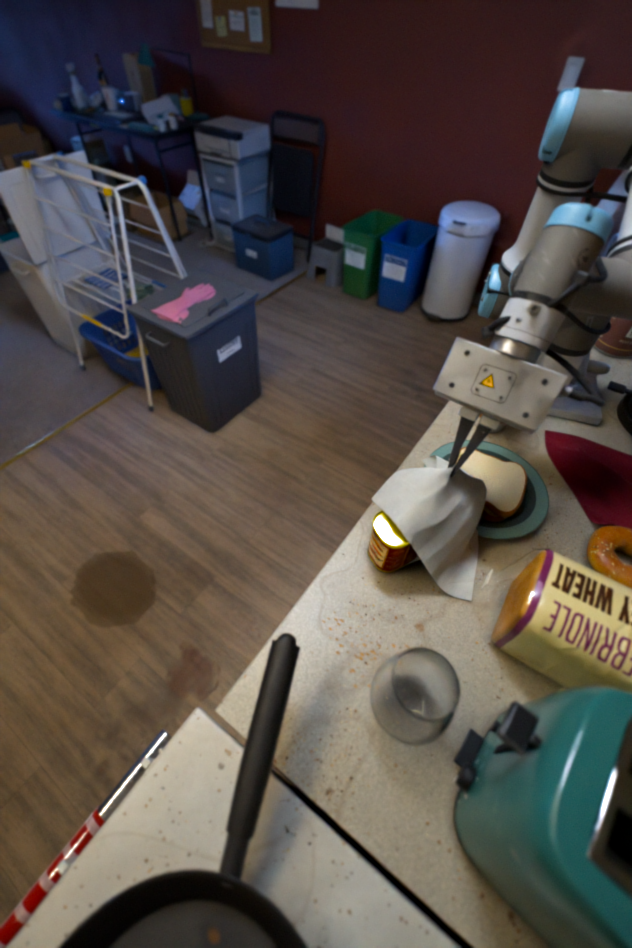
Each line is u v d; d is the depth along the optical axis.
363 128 2.527
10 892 1.018
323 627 0.534
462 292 2.513
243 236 2.880
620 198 0.555
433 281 2.543
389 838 0.406
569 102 0.507
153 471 1.863
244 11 2.490
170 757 0.445
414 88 2.255
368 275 2.697
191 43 2.811
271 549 1.622
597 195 0.564
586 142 0.519
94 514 1.715
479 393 0.477
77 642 1.393
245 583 1.532
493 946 0.362
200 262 3.163
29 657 1.361
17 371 2.303
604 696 0.318
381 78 2.313
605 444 0.746
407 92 2.285
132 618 1.444
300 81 2.565
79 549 1.612
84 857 0.395
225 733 0.461
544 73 1.934
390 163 2.564
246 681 0.493
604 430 0.768
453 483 0.532
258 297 2.842
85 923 0.326
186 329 1.586
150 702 1.282
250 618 1.450
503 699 0.484
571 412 0.773
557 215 0.421
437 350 2.473
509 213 2.367
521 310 0.441
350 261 2.691
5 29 3.706
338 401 2.175
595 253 0.417
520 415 0.462
